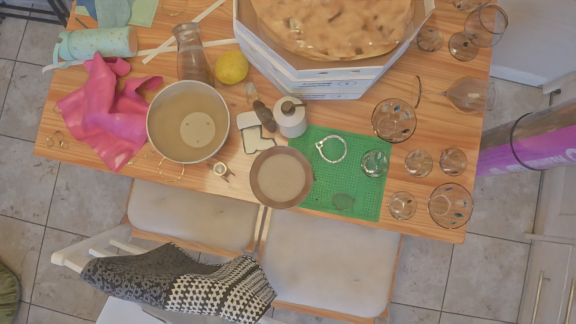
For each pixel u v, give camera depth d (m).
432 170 1.065
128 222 1.349
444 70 1.091
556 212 1.561
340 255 1.287
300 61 0.873
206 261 1.772
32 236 1.787
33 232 1.789
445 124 1.077
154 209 1.316
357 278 1.296
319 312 1.317
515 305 1.742
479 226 1.778
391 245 1.289
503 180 1.797
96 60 1.013
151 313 1.536
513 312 1.739
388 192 1.060
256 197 1.036
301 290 1.276
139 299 0.908
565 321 1.305
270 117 1.014
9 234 1.788
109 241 1.194
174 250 1.160
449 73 1.090
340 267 1.284
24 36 1.881
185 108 1.063
